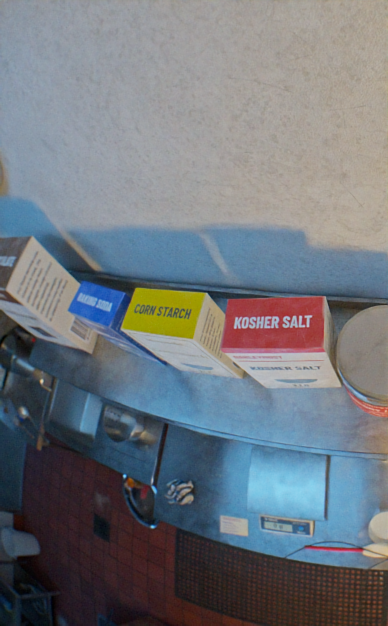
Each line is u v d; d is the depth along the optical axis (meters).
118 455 1.119
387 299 0.679
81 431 1.371
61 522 1.259
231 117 0.361
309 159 0.413
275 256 0.595
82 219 0.528
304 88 0.332
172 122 0.362
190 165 0.422
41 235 0.584
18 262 0.394
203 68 0.306
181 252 0.603
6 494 1.128
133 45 0.270
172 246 0.588
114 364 0.593
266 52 0.297
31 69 0.250
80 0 0.203
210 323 0.489
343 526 1.063
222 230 0.540
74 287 0.561
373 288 0.668
